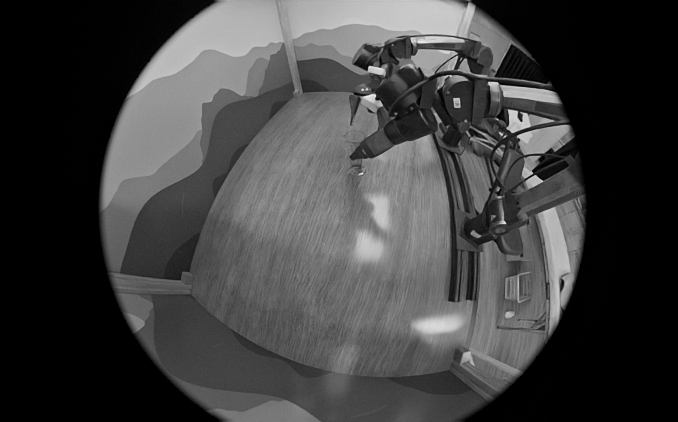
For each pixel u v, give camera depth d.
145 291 0.114
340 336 0.265
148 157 0.141
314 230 0.385
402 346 0.241
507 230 0.185
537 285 0.700
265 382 0.123
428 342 0.236
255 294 0.307
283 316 0.286
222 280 0.316
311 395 0.123
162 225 0.215
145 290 0.115
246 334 0.250
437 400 0.087
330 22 0.339
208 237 0.375
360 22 0.326
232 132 0.443
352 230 0.383
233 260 0.345
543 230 0.487
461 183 0.429
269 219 0.401
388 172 0.461
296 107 0.696
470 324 0.236
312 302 0.305
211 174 0.400
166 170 0.209
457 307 0.268
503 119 1.772
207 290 0.295
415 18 0.238
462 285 0.270
